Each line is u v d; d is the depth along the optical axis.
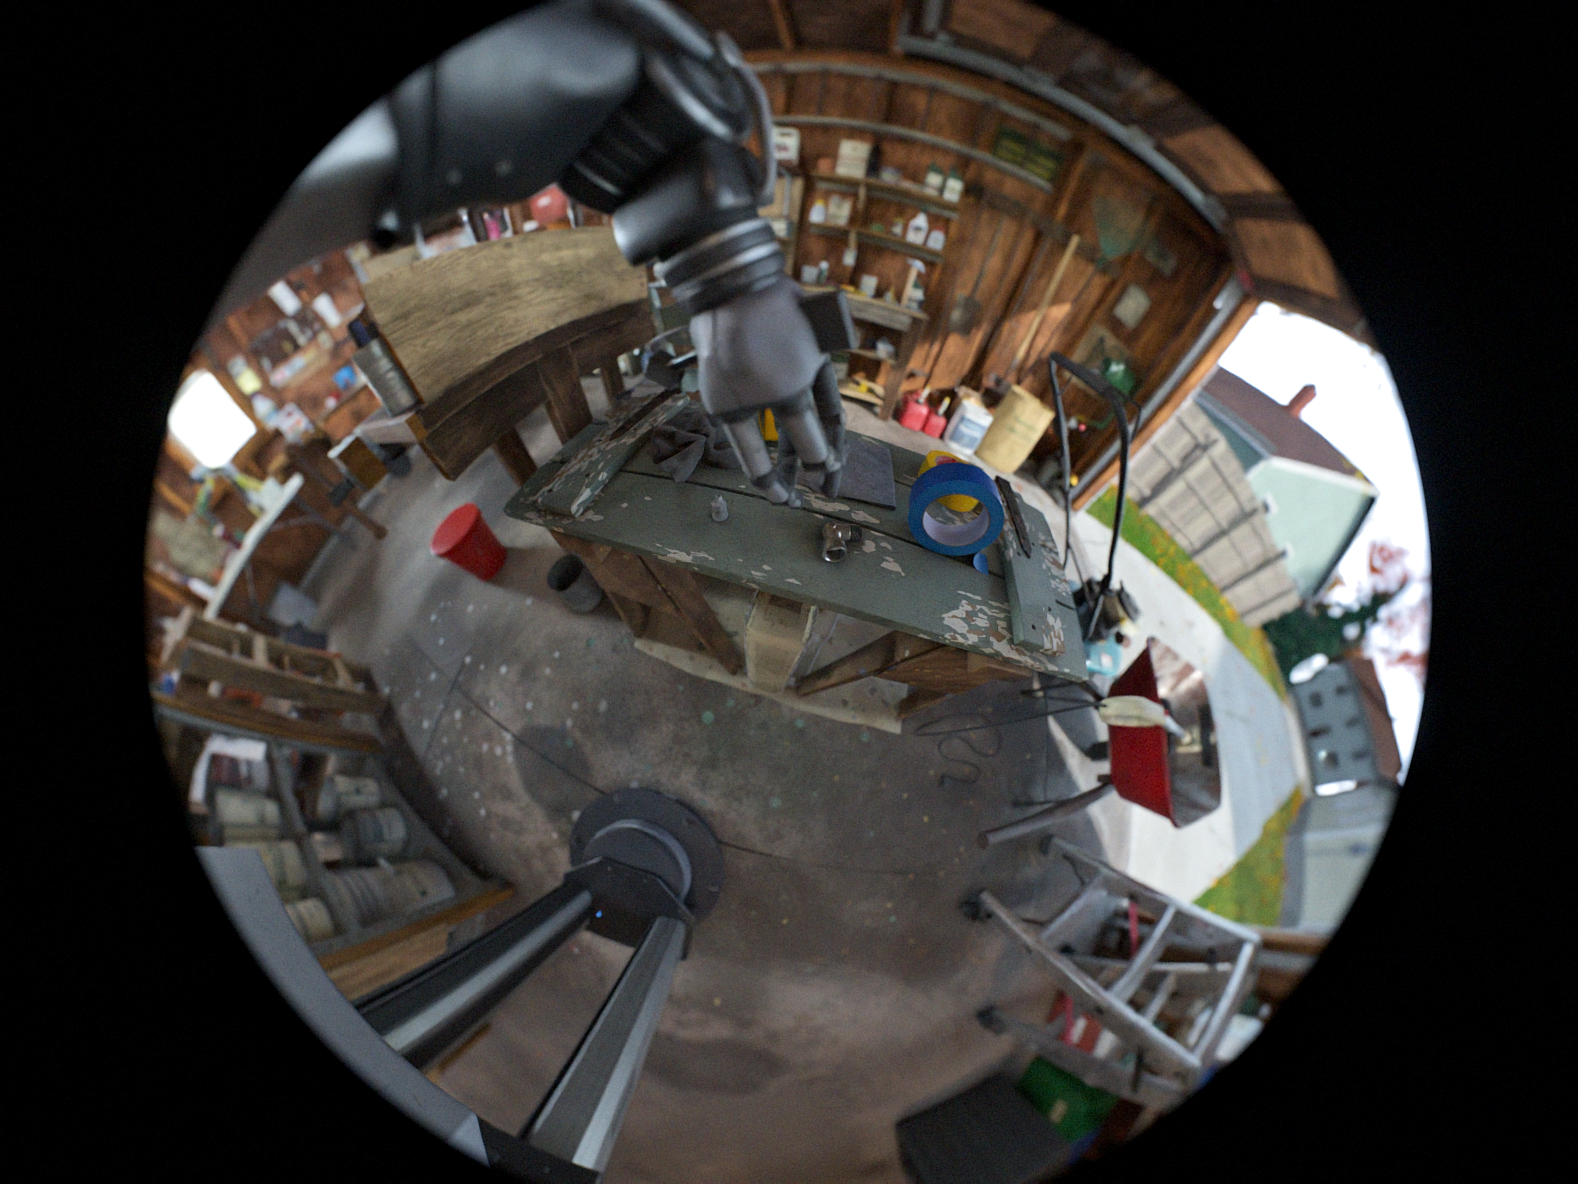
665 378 0.154
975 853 0.652
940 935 0.502
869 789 0.765
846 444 0.208
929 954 0.465
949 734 0.865
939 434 1.900
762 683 0.707
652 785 0.704
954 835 0.689
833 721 0.864
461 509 0.761
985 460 1.788
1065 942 0.391
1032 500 1.694
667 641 0.926
